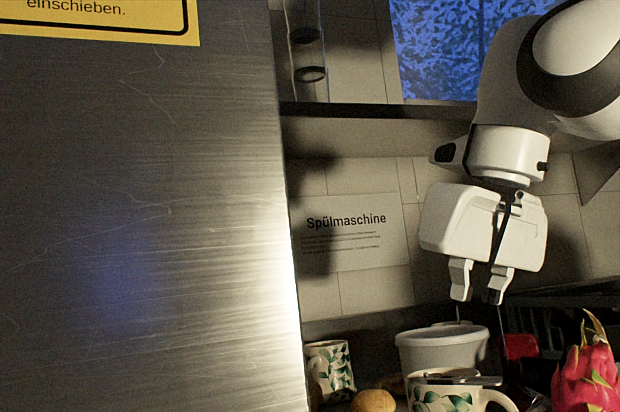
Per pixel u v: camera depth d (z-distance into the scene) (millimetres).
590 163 1481
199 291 345
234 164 372
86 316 318
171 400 326
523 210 567
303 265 1159
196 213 355
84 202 330
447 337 776
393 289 1239
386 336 1180
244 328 351
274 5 1272
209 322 344
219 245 356
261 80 393
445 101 1547
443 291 1289
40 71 336
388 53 1371
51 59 340
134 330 326
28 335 305
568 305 1010
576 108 448
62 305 314
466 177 1385
